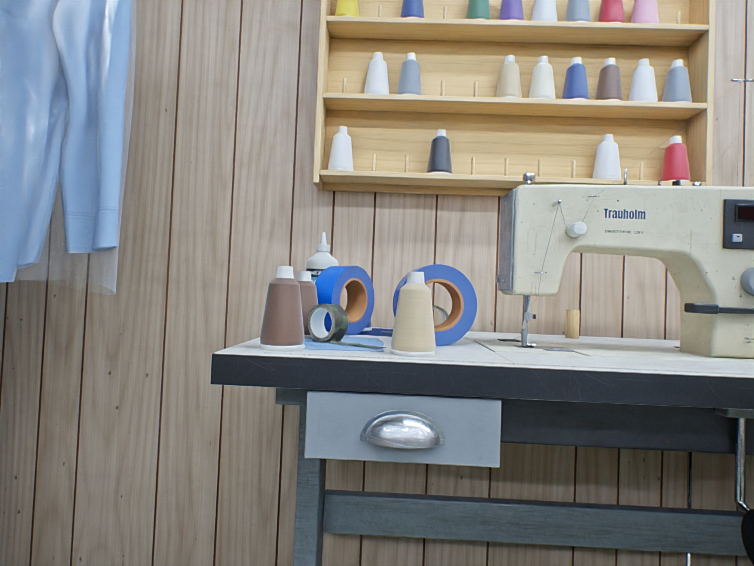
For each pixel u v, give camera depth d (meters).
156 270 1.187
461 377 0.576
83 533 1.172
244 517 1.162
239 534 1.161
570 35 1.125
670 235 0.767
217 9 1.202
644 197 0.770
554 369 0.574
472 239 1.167
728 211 0.760
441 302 1.164
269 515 1.160
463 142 1.162
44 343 1.190
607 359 0.679
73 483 1.176
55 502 1.176
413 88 1.104
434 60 1.171
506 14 1.107
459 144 1.163
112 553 1.169
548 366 0.583
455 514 0.863
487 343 0.845
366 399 0.586
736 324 0.760
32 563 1.173
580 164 1.153
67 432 1.181
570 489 1.142
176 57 1.202
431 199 1.172
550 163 1.155
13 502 1.179
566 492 1.142
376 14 1.178
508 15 1.104
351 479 1.157
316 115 1.099
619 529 0.854
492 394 0.575
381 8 1.138
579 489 1.141
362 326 0.924
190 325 1.180
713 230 0.765
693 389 0.568
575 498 1.141
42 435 1.182
